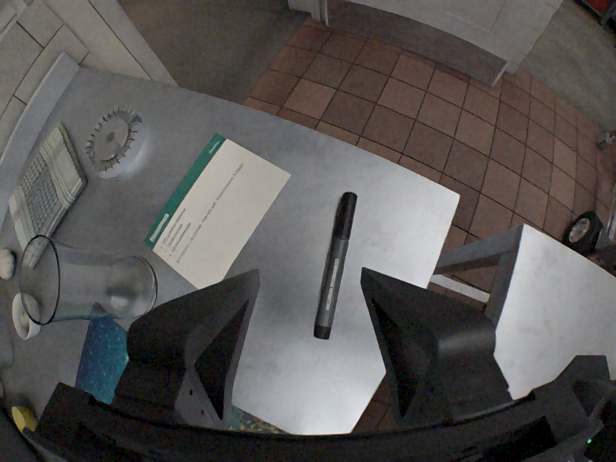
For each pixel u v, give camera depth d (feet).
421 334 0.254
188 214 0.974
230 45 4.742
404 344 0.353
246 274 0.426
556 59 4.298
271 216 0.954
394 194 0.939
